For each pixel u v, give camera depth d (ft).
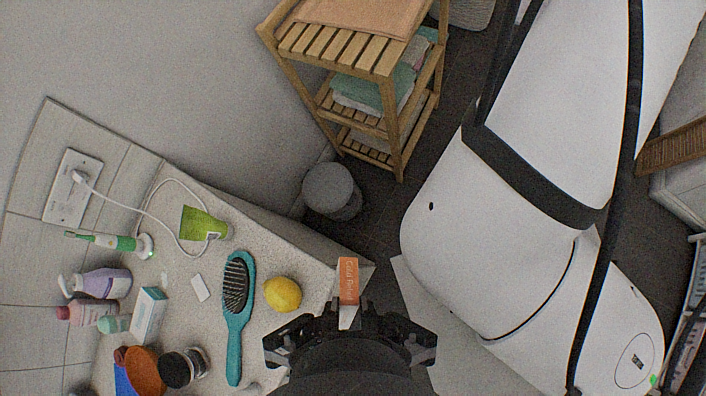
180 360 1.154
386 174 4.323
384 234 4.101
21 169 0.827
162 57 1.450
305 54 2.015
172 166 1.767
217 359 1.352
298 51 1.979
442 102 4.427
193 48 1.627
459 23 4.633
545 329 0.500
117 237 1.388
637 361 0.380
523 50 0.447
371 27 1.852
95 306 1.375
